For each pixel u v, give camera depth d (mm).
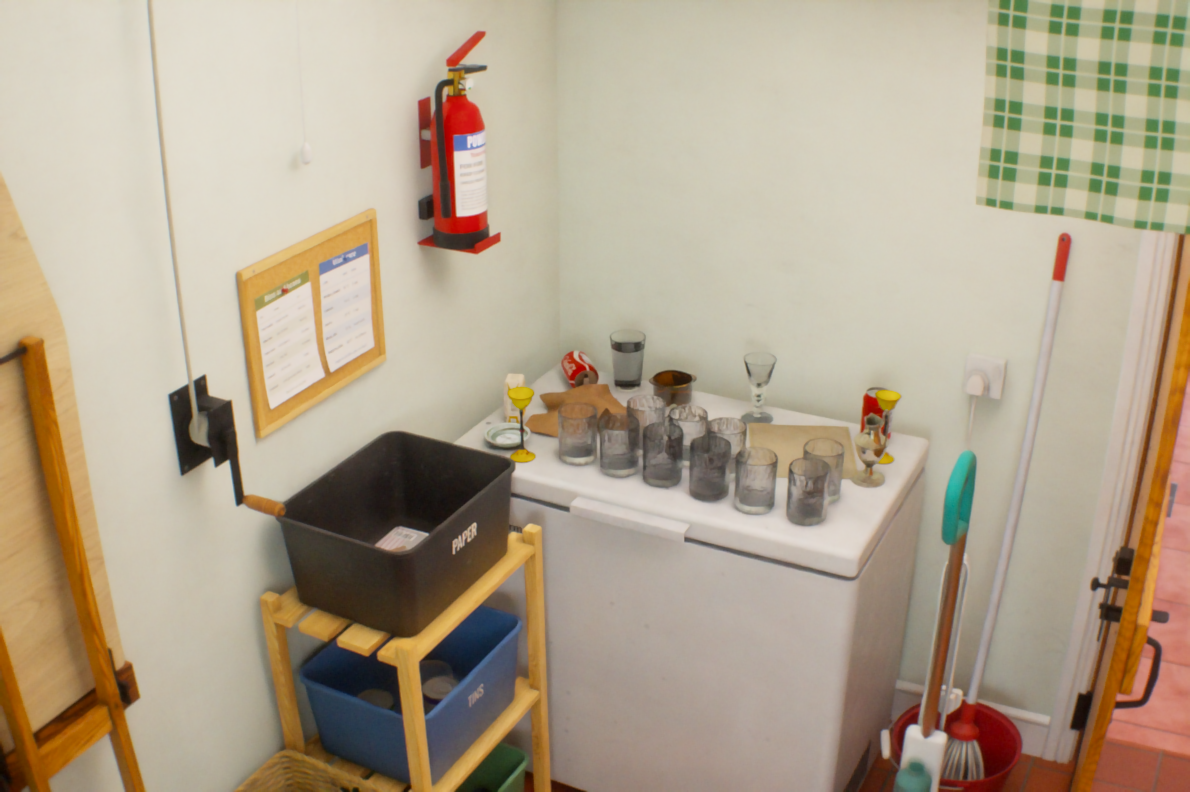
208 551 2219
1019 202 1151
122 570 2028
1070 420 2749
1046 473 2821
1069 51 1079
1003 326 2742
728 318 3038
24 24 1638
